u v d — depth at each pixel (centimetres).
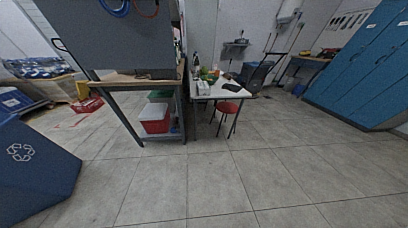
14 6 167.2
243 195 87.8
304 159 115.4
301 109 204.8
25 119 174.1
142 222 74.5
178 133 125.1
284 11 179.5
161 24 50.6
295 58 244.2
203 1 117.3
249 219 75.8
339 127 160.9
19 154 65.0
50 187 74.4
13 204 63.8
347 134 148.3
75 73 215.1
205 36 140.2
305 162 112.5
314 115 187.7
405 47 117.0
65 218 76.0
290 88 275.5
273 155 119.4
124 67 62.9
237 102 226.9
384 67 131.1
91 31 50.4
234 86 105.8
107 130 152.4
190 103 218.5
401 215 77.4
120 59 59.8
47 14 45.2
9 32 187.8
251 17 200.1
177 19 133.9
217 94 89.0
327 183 95.5
